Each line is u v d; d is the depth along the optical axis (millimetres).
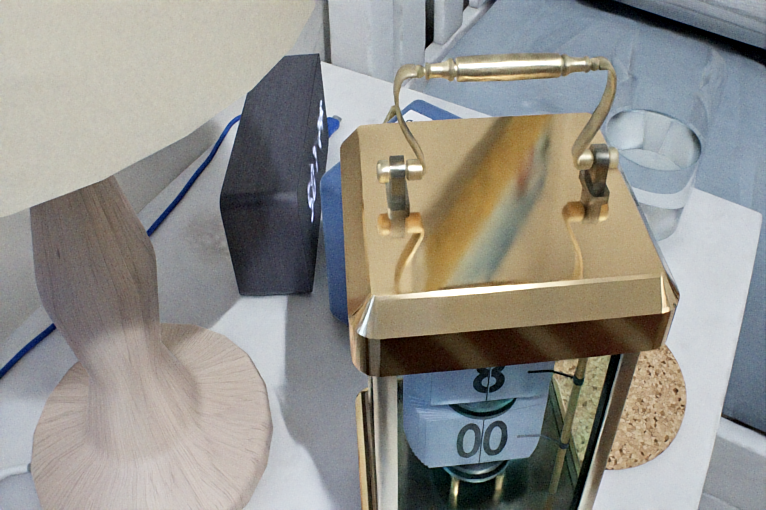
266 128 445
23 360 413
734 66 717
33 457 348
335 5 634
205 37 175
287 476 363
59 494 332
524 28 760
